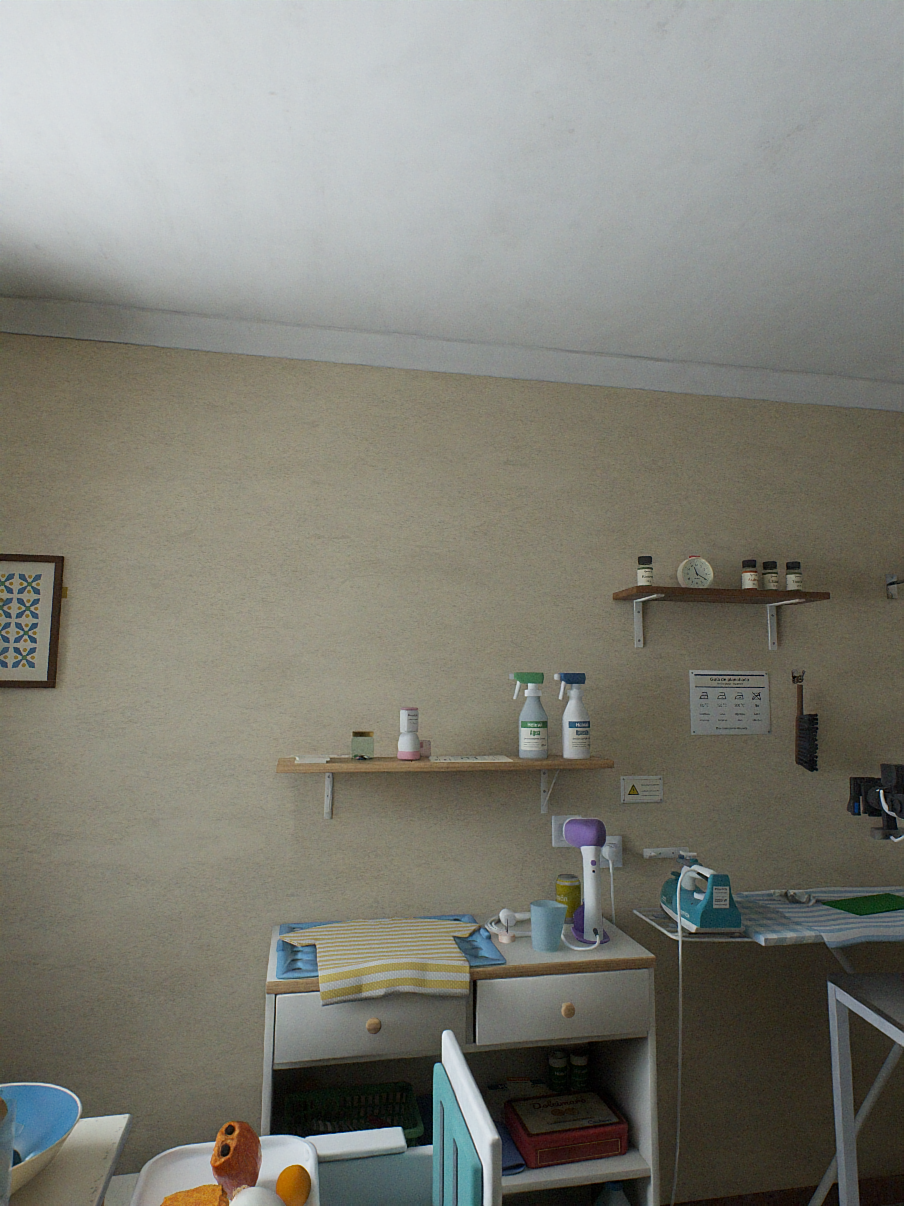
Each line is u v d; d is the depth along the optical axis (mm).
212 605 2064
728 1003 2222
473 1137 1035
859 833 2367
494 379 2299
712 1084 2186
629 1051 1859
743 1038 2219
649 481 2362
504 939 1866
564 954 1784
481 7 1149
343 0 1139
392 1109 1861
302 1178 1092
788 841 2317
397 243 1750
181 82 1294
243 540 2100
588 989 1731
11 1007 1866
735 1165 2173
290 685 2081
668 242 1741
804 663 2396
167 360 2115
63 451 2034
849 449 2517
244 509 2110
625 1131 1783
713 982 2221
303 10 1156
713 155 1460
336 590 2134
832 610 2437
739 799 2301
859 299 1990
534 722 2070
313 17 1168
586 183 1541
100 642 1999
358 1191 1217
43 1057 1868
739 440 2440
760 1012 2238
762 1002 2243
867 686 2430
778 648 2384
